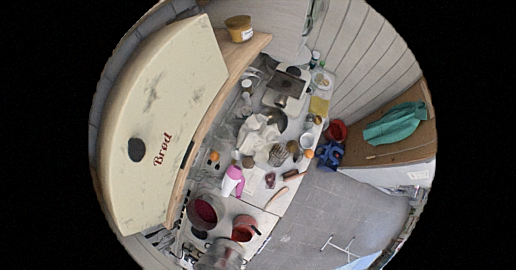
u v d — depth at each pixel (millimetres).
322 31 564
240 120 864
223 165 816
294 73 646
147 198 131
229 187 708
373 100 859
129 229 65
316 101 863
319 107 843
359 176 1242
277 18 215
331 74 926
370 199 1526
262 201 771
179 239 702
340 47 614
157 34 90
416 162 281
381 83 622
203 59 149
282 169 804
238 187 748
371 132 812
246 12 214
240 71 258
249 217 715
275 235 1513
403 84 402
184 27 81
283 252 1443
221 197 779
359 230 1420
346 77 870
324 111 828
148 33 105
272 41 314
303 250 1434
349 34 450
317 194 1607
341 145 1497
